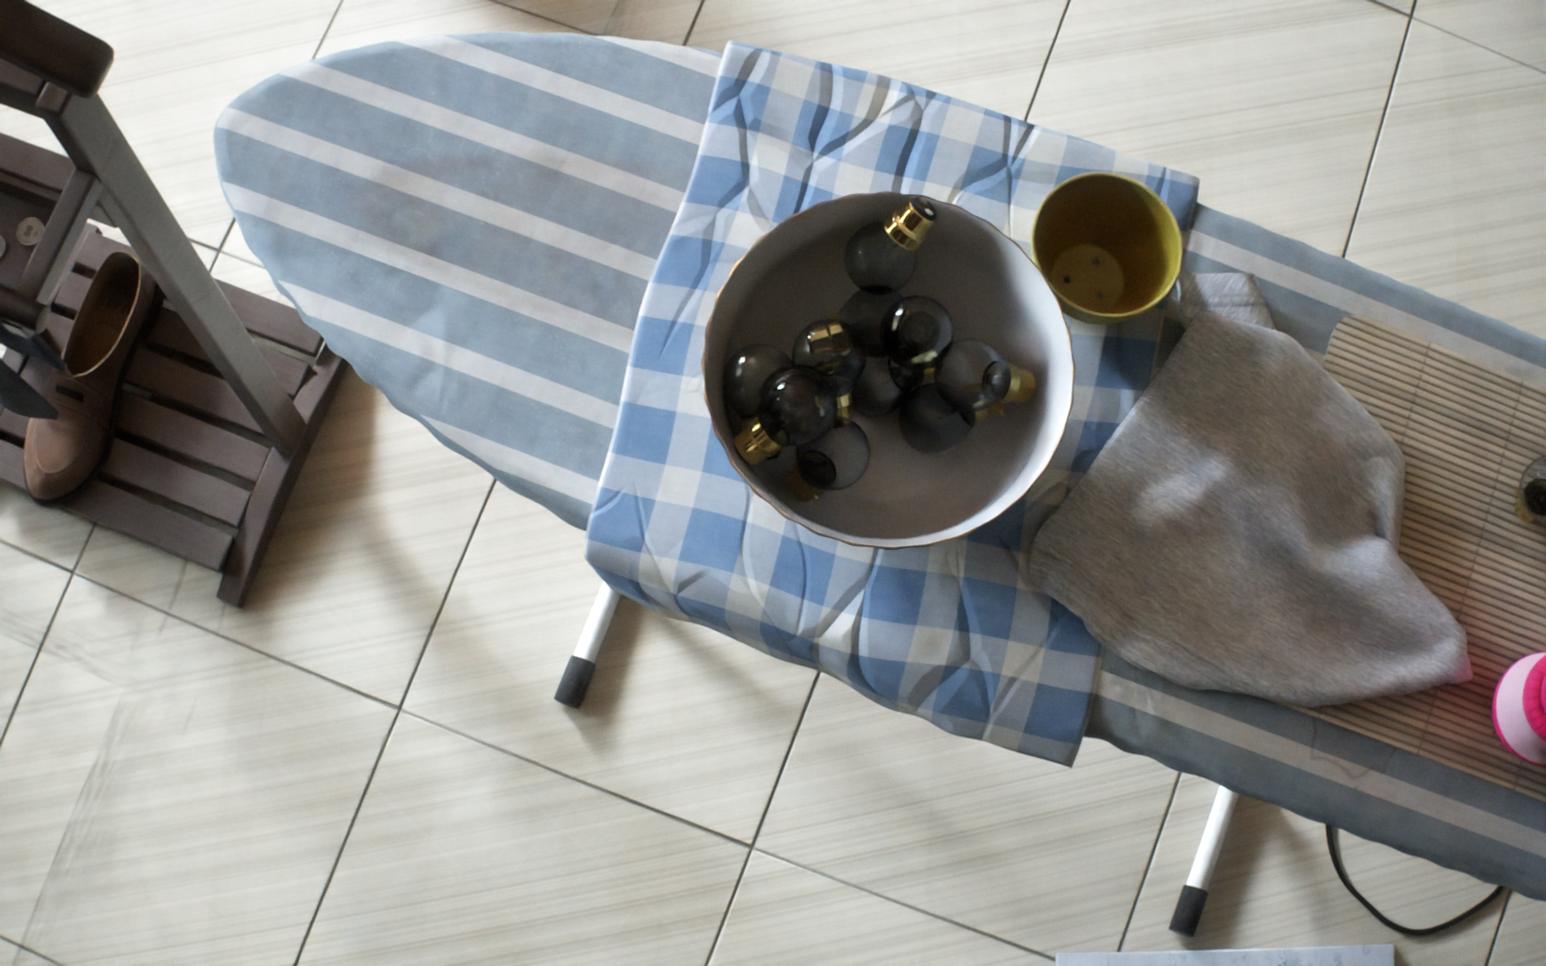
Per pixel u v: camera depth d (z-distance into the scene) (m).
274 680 2.254
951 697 1.359
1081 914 2.206
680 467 1.393
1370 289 1.437
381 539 2.297
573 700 2.229
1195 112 2.451
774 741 2.249
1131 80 2.460
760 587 1.370
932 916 2.205
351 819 2.216
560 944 2.187
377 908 2.192
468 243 1.432
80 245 2.351
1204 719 1.356
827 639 1.364
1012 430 1.366
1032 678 1.359
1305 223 2.417
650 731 2.249
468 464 2.321
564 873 2.207
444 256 1.429
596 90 1.463
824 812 2.230
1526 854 1.335
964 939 2.197
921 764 2.245
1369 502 1.379
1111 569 1.374
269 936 2.181
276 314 2.314
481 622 2.276
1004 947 2.195
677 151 1.452
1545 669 1.273
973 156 1.455
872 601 1.371
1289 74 2.468
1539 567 1.383
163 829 2.208
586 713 2.252
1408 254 2.411
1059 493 1.393
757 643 1.406
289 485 2.289
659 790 2.232
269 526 2.269
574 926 2.193
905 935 2.197
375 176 1.444
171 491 2.259
